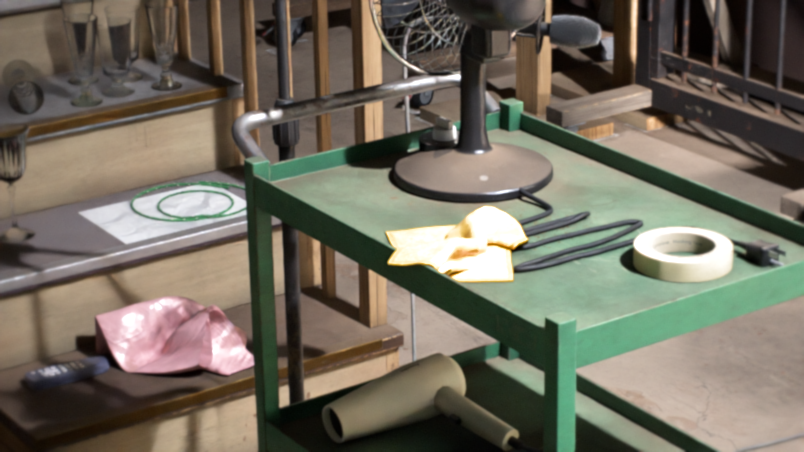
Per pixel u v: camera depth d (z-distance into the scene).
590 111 5.185
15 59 4.093
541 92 5.451
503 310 2.151
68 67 4.167
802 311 4.273
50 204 3.918
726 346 4.111
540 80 5.437
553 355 2.088
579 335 2.091
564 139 2.720
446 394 2.703
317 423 2.738
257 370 2.679
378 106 3.642
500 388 2.832
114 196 3.974
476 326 2.203
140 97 3.990
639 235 2.342
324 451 2.660
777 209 4.856
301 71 6.037
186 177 4.073
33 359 3.673
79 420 3.438
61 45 4.143
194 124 4.053
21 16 4.073
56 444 3.397
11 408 3.490
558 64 6.059
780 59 4.874
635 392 3.916
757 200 4.917
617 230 2.427
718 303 2.199
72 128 3.873
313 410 2.761
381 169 2.652
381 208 2.513
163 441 3.549
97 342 3.674
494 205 2.515
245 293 3.903
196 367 3.564
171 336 3.670
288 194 2.500
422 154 2.630
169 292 3.801
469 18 2.477
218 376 3.598
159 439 3.543
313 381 3.703
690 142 5.344
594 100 5.213
